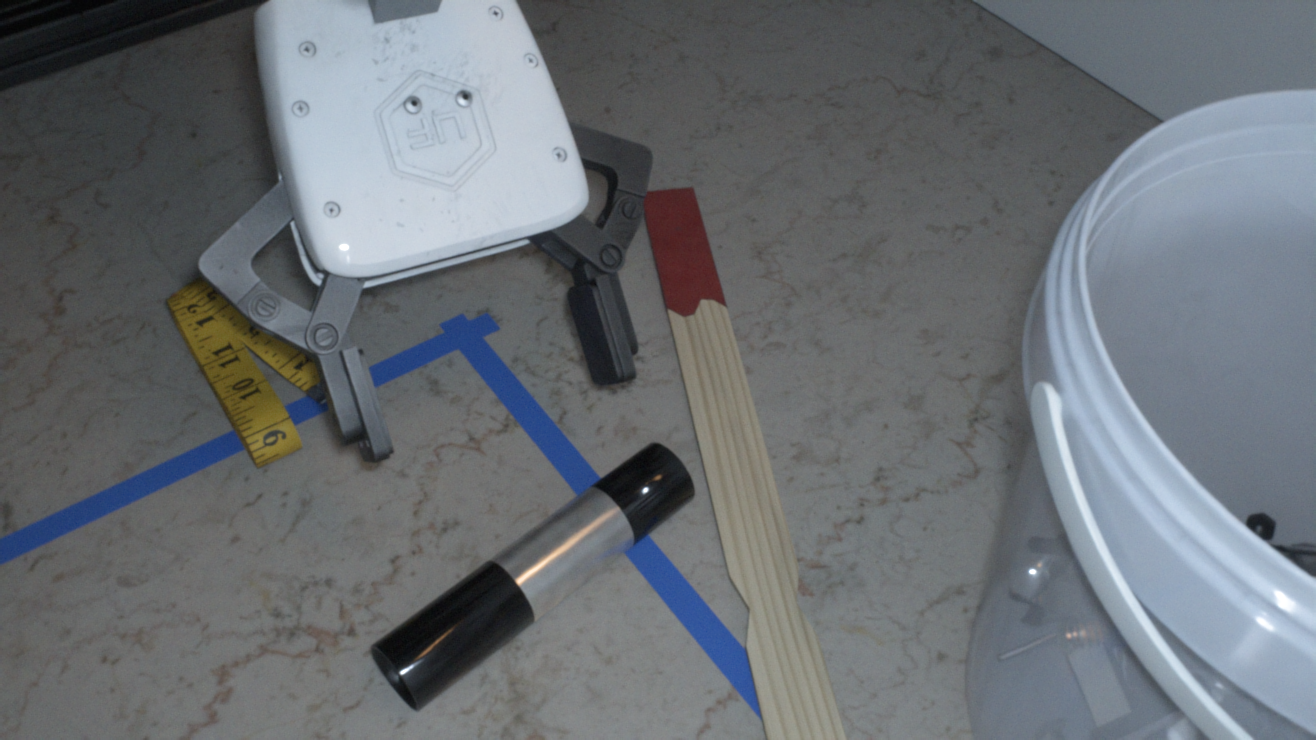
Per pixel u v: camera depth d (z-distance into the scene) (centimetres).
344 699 41.6
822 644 43.4
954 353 53.1
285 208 40.5
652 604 44.4
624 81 66.5
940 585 45.1
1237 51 59.2
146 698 41.5
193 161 61.3
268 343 51.0
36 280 55.3
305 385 50.3
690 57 68.2
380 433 40.3
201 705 41.4
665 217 58.3
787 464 48.8
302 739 40.6
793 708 41.3
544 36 69.4
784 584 44.6
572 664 42.7
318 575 45.0
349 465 48.4
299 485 47.7
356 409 40.8
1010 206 59.9
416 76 40.2
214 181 60.2
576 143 44.6
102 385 51.1
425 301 54.8
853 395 51.4
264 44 39.4
